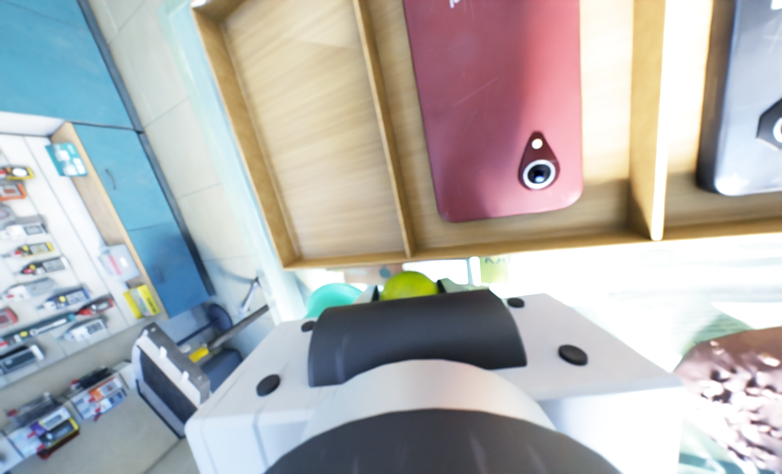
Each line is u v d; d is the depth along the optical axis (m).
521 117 0.105
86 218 1.603
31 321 1.365
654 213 0.092
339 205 0.168
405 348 0.057
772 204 0.091
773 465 0.106
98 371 1.419
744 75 0.078
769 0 0.072
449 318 0.061
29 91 1.263
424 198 0.143
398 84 0.129
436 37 0.108
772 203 0.091
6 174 1.320
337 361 0.058
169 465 1.747
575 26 0.090
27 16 1.286
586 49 0.098
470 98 0.110
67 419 1.278
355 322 0.064
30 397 1.343
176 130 1.606
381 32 0.124
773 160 0.082
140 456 1.719
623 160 0.104
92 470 1.513
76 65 1.431
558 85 0.097
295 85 0.152
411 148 0.137
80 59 1.449
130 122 1.631
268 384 0.058
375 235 0.164
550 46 0.095
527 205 0.115
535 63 0.098
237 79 0.166
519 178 0.112
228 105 0.157
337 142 0.153
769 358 0.095
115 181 1.527
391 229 0.158
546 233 0.124
